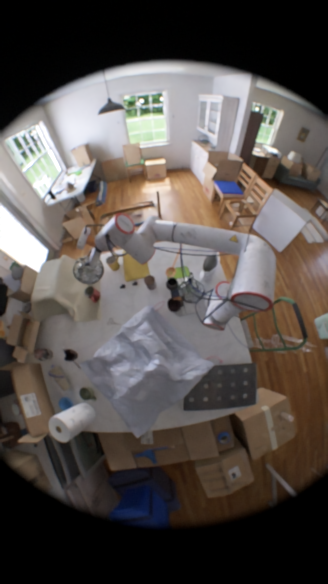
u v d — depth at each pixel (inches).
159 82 46.72
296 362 61.89
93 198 114.39
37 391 25.92
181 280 40.61
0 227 41.70
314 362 60.64
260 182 65.75
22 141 39.14
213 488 27.03
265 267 13.30
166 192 111.63
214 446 33.98
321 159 100.92
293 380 58.49
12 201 45.95
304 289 77.22
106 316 37.35
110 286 40.47
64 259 37.90
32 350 30.53
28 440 16.95
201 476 30.11
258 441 34.36
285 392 56.63
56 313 37.26
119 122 74.18
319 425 45.45
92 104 52.61
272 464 40.72
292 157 93.10
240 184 105.86
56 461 22.76
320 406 50.18
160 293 39.41
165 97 60.93
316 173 100.47
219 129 64.61
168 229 19.04
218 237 17.07
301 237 93.92
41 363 32.17
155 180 120.80
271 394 47.68
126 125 79.26
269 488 33.28
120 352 31.06
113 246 18.80
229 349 33.79
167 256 43.62
